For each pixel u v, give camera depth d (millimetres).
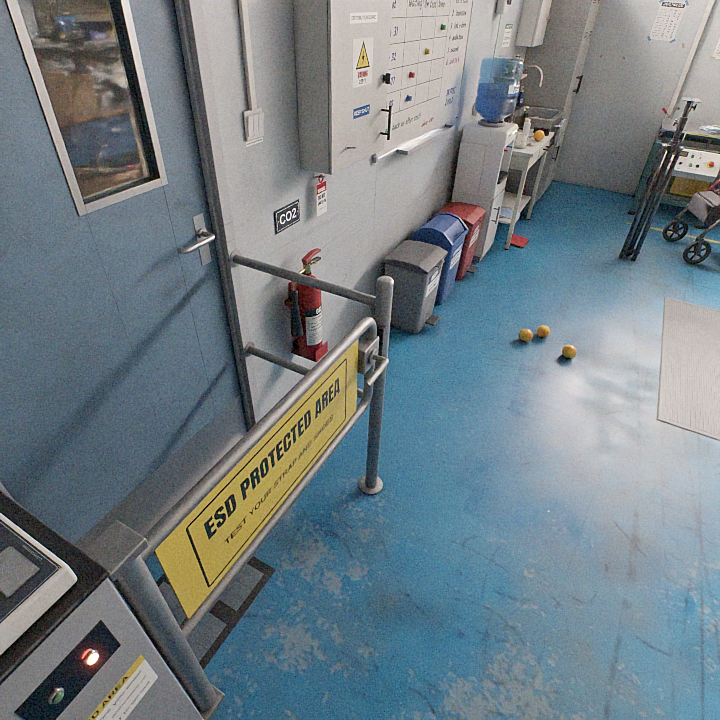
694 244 3627
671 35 4161
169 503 1816
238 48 1343
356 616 1567
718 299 3302
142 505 1680
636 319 3061
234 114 1415
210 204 1483
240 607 1574
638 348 2808
